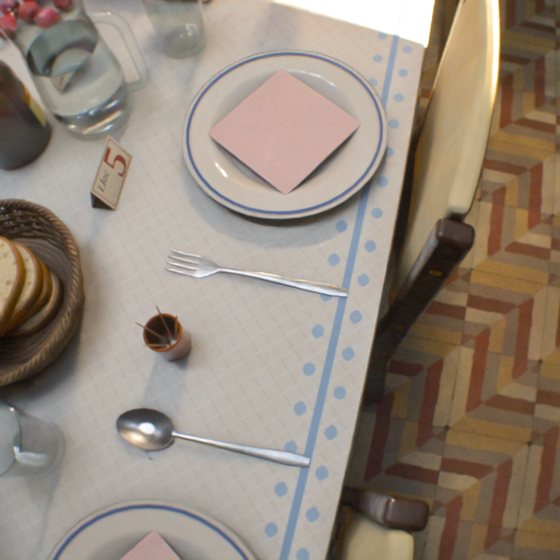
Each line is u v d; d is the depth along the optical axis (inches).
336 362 22.72
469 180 17.88
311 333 23.18
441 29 64.73
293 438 21.86
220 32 28.83
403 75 27.07
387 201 24.87
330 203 24.12
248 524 20.91
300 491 21.18
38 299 22.94
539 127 59.38
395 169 25.36
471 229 17.88
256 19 28.96
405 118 26.22
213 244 24.79
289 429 21.99
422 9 28.48
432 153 24.66
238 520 20.98
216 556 19.88
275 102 26.12
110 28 29.63
